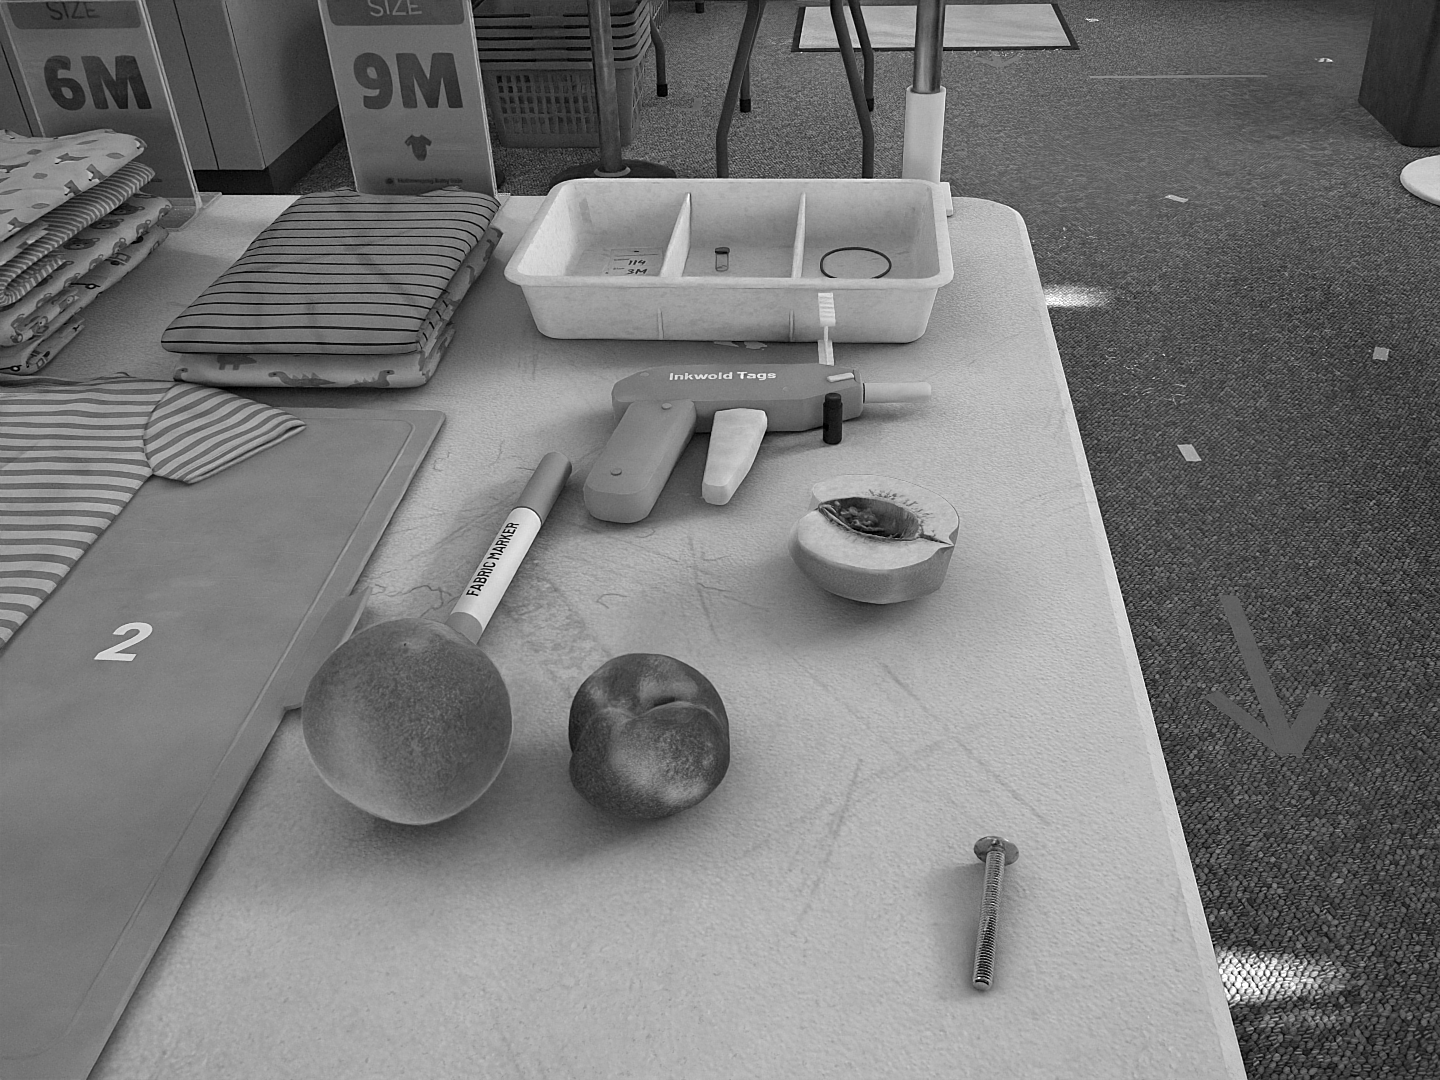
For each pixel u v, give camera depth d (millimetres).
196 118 2953
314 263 766
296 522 603
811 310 731
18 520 603
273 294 730
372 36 871
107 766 474
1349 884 1326
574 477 638
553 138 3334
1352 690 1564
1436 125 3103
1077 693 497
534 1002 392
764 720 490
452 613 528
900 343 746
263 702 500
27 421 682
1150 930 406
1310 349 2294
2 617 542
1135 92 3580
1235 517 1873
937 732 482
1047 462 635
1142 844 434
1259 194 2917
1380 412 2105
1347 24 4097
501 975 400
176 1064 379
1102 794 454
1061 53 3931
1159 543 1827
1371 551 1795
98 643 534
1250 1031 1192
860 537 531
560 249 828
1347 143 3178
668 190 854
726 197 852
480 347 760
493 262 864
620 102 3251
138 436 664
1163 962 396
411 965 404
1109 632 526
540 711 499
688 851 439
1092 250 2688
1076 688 499
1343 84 3577
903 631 531
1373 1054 1169
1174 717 1536
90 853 440
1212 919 1296
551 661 523
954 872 427
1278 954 1259
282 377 710
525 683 512
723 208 855
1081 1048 373
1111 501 1918
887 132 3367
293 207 847
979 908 415
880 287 708
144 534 599
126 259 846
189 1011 393
